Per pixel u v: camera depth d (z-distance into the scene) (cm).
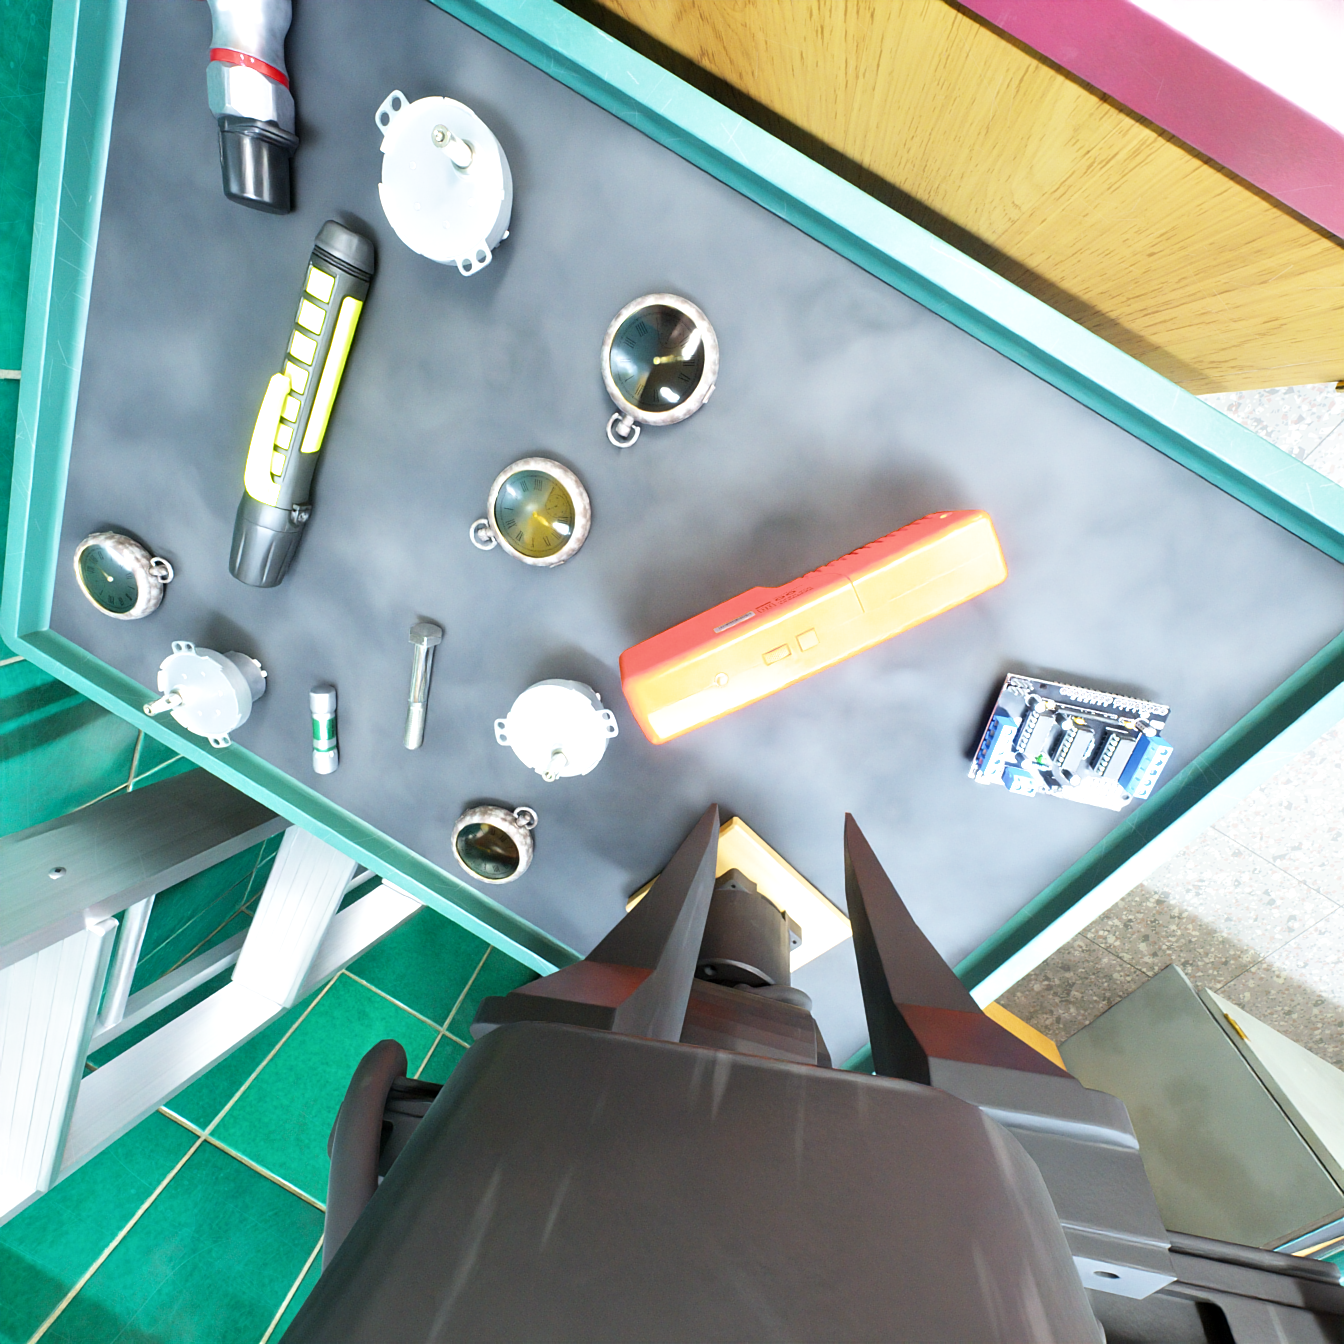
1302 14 14.9
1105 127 21.3
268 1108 85.2
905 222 22.0
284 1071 89.4
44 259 29.2
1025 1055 10.1
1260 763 25.7
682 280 25.4
